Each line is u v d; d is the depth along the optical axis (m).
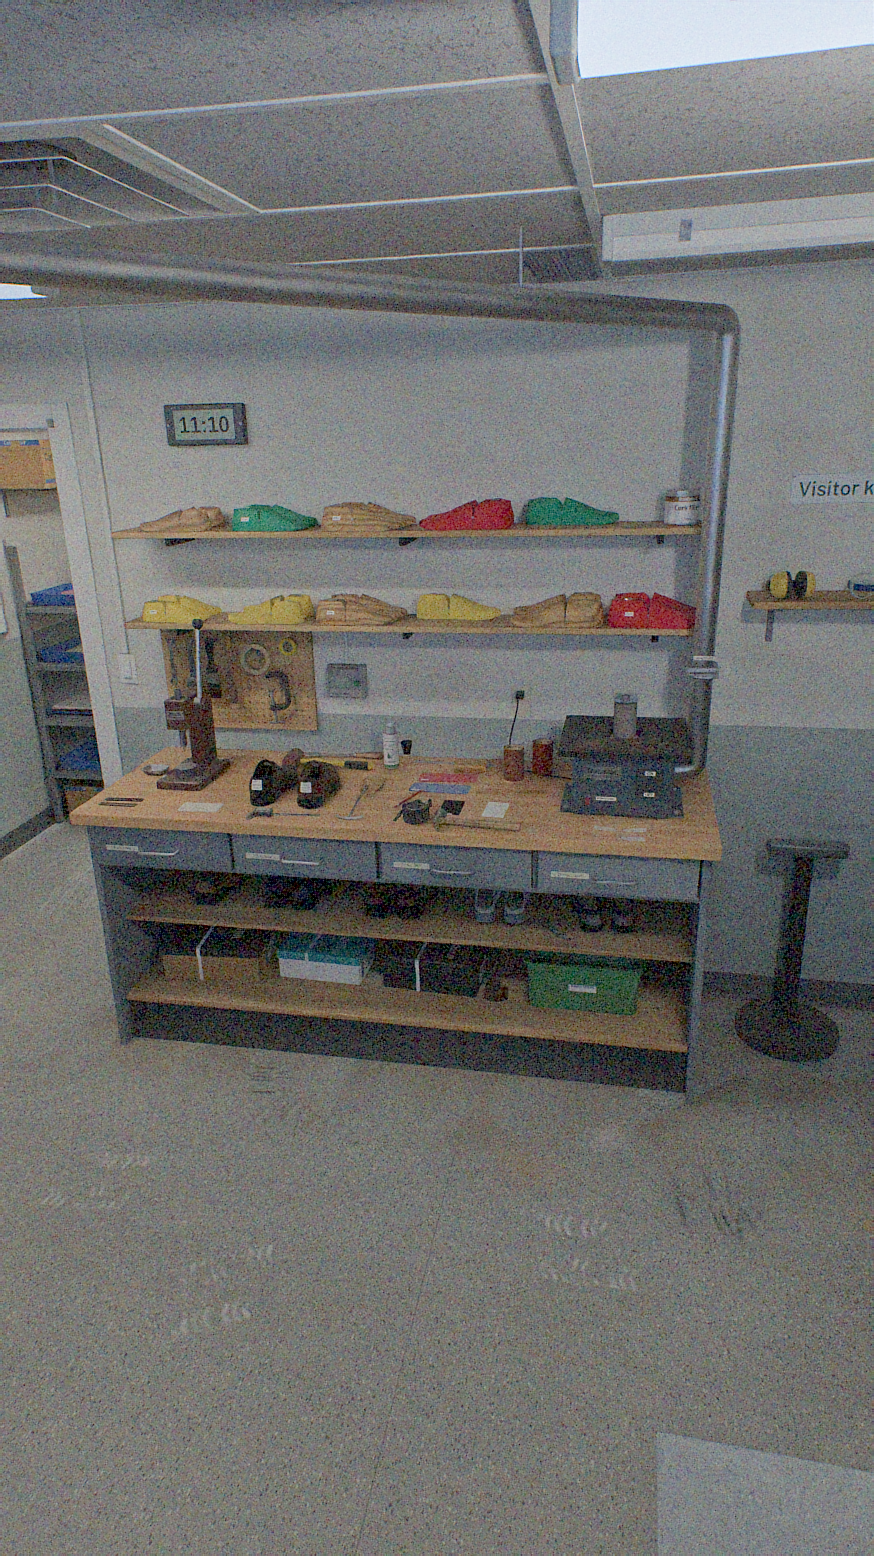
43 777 5.360
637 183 1.708
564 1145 2.920
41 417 3.398
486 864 2.914
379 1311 2.400
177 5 0.961
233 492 3.363
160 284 1.556
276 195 1.729
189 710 3.258
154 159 1.470
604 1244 2.572
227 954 3.456
